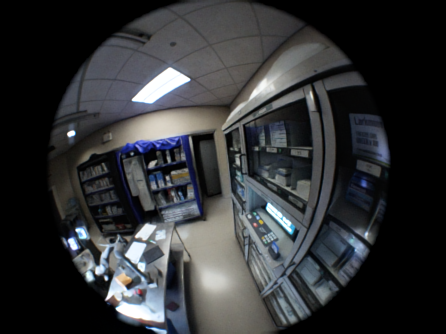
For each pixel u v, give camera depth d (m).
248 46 0.659
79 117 0.542
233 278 1.013
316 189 0.235
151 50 0.474
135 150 1.751
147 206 2.036
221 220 2.487
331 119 0.141
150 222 2.194
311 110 0.196
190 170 2.195
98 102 0.744
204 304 0.584
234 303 0.580
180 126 2.698
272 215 0.731
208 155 3.512
